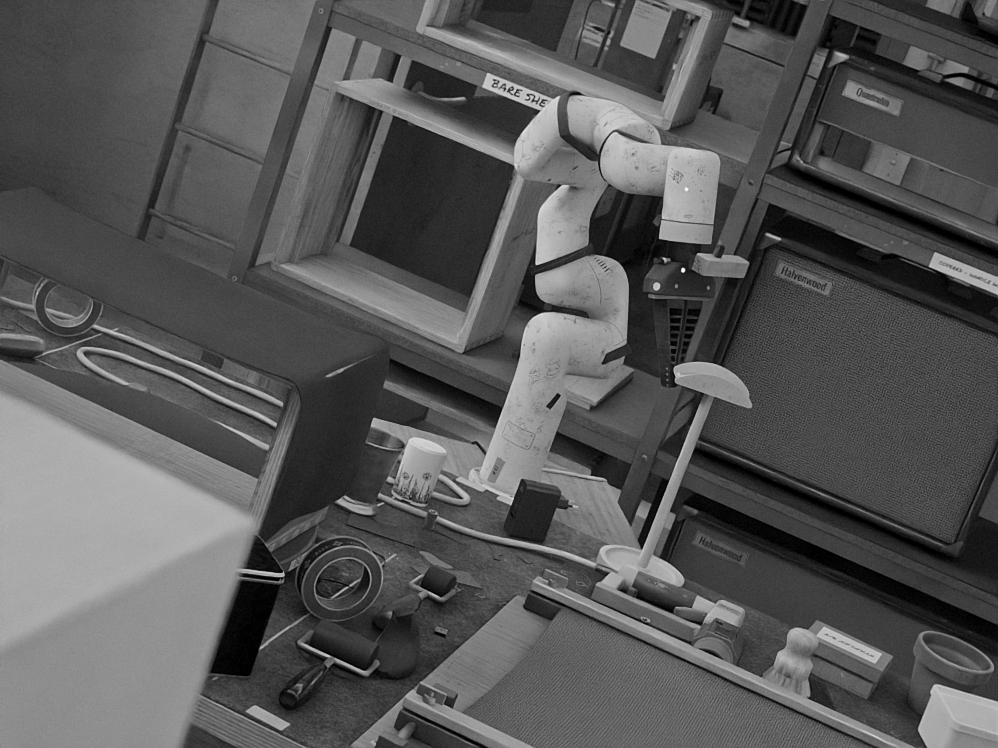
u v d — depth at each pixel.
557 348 3.355
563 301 3.405
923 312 4.108
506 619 2.717
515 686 2.477
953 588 4.098
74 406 2.783
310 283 4.486
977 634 4.153
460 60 4.233
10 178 6.579
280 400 3.288
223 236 6.385
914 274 4.242
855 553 4.147
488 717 2.370
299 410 2.465
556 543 3.104
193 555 0.486
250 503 2.549
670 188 2.999
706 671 2.706
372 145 5.183
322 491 2.650
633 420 4.362
